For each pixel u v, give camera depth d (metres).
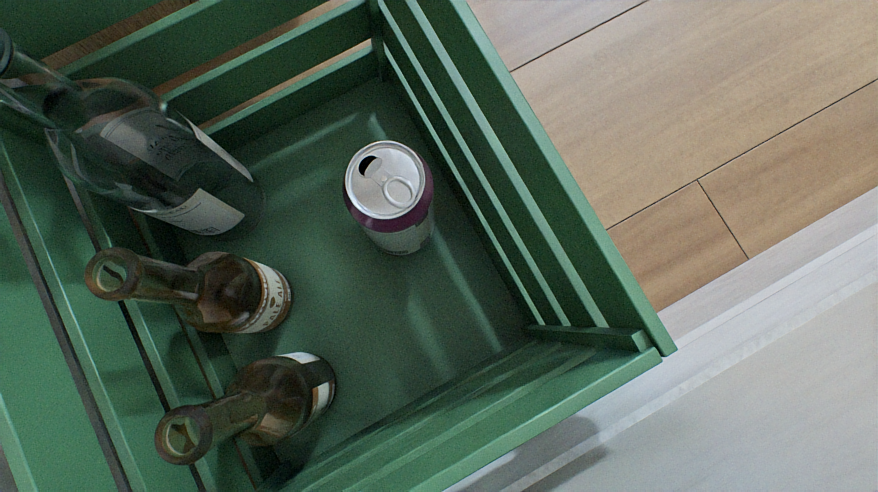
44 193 0.334
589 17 0.523
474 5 0.526
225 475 0.364
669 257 0.482
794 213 0.488
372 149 0.344
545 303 0.376
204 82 0.396
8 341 0.251
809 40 0.517
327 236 0.483
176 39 0.345
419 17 0.332
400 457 0.288
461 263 0.477
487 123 0.320
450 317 0.469
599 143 0.501
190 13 0.334
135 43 0.332
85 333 0.304
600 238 0.242
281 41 0.401
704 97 0.508
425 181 0.341
